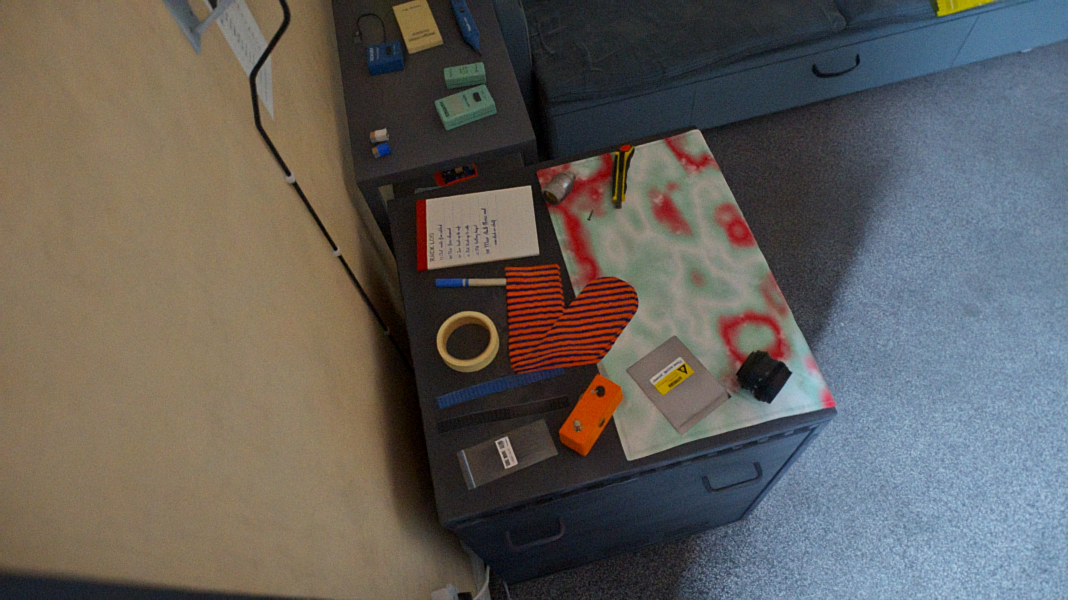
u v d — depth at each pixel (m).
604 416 0.977
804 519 1.730
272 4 1.075
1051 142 2.260
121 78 0.522
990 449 1.779
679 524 1.463
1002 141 2.278
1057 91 2.367
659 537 1.545
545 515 1.075
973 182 2.205
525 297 1.122
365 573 0.805
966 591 1.619
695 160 1.242
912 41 2.184
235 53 0.818
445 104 1.304
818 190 2.237
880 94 2.425
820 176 2.265
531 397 1.039
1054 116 2.314
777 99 2.261
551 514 1.079
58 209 0.404
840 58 2.168
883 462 1.785
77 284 0.403
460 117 1.289
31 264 0.368
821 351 1.954
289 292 0.794
